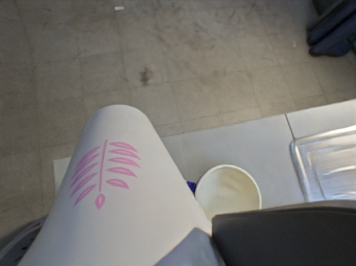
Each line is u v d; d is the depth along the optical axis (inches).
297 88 57.45
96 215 2.48
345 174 15.71
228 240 2.23
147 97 51.10
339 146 16.01
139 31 55.79
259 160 14.96
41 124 46.21
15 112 46.22
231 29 59.92
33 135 45.37
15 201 41.83
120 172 3.20
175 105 51.49
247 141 15.23
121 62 52.69
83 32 53.65
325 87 58.84
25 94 47.53
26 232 31.10
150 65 53.50
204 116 51.69
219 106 52.94
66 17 54.17
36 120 46.29
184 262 2.08
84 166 3.53
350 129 16.44
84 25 54.24
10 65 48.92
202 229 2.77
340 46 59.15
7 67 48.71
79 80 50.05
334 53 60.77
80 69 50.85
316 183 14.96
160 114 50.37
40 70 49.48
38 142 45.12
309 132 16.10
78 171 3.48
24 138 44.99
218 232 2.50
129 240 2.17
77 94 49.08
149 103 50.75
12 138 44.73
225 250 2.36
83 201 2.75
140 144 4.14
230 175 13.35
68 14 54.48
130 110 5.89
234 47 58.31
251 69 57.09
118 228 2.30
